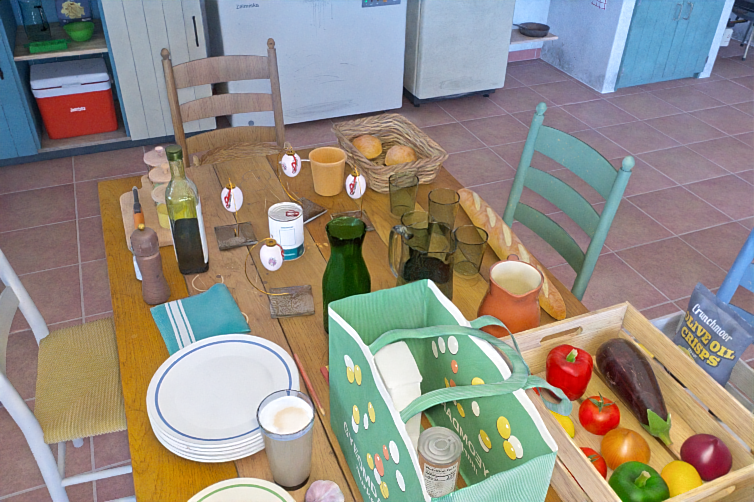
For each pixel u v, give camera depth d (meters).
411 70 3.956
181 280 1.407
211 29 3.636
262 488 0.948
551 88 4.399
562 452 0.960
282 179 1.775
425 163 1.699
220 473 1.017
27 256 2.731
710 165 3.537
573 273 2.718
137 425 1.089
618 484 0.917
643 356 1.133
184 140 2.238
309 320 1.311
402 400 0.941
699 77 4.620
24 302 1.626
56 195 3.134
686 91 4.408
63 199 3.106
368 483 0.907
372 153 1.838
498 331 1.185
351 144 1.764
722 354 1.429
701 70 4.559
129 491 1.841
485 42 3.895
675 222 3.058
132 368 1.194
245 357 1.159
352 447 0.960
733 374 1.498
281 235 1.429
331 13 3.477
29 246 2.789
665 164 3.534
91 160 3.429
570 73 4.605
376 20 3.596
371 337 1.019
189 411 1.057
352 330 0.901
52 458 1.493
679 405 1.117
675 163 3.547
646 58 4.305
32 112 3.305
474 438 0.926
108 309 2.470
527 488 0.756
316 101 3.727
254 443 1.016
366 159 1.698
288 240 1.438
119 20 3.128
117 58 3.219
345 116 3.954
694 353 1.488
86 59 3.488
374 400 0.838
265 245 1.256
